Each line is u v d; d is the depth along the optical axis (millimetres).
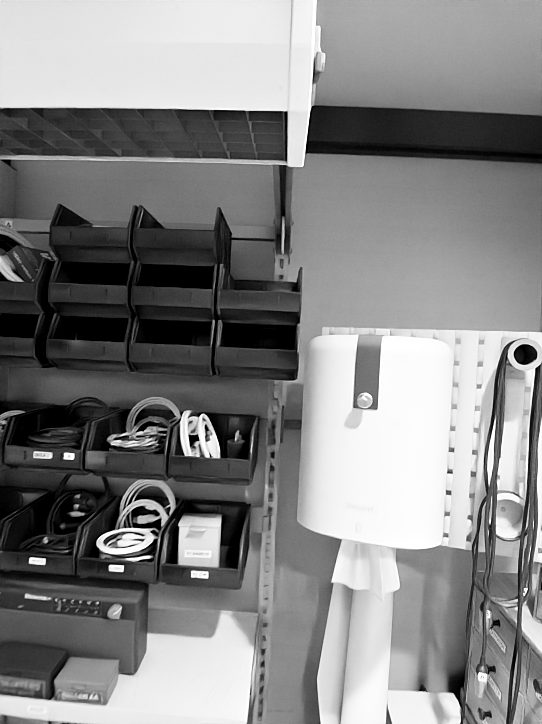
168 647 809
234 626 885
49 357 735
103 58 237
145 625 768
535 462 641
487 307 1020
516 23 689
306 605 1051
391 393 567
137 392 1055
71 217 785
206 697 692
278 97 246
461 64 798
